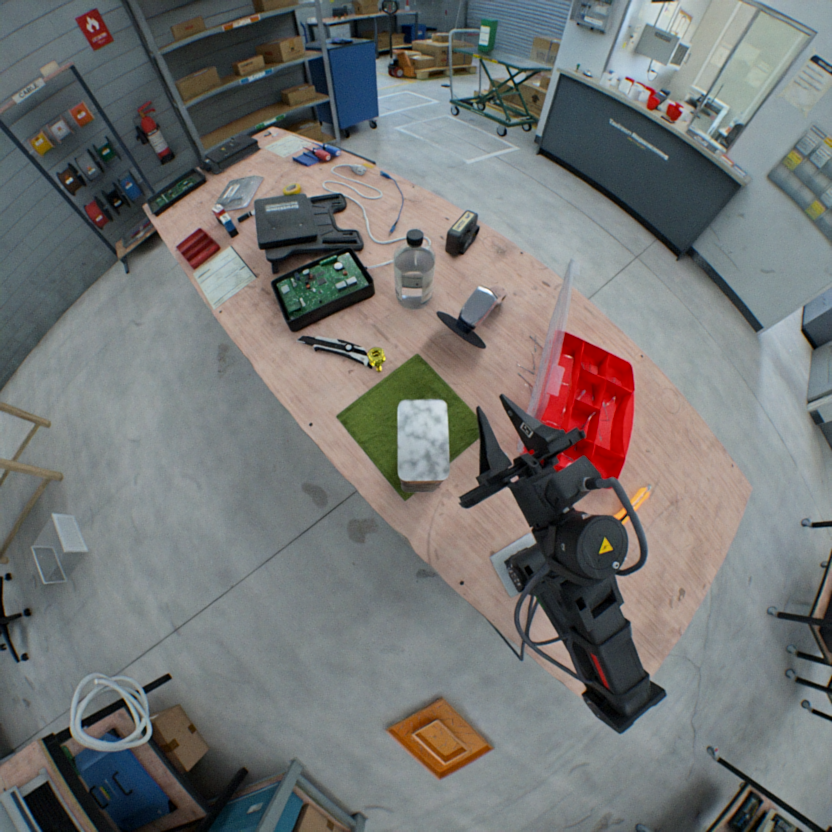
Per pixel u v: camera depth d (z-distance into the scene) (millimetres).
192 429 1485
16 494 1309
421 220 824
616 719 260
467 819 860
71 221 1352
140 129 1223
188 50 1007
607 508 592
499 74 3308
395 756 1011
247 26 1081
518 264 776
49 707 857
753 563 1227
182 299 1749
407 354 690
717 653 1076
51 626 1059
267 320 720
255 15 895
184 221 871
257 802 709
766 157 918
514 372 680
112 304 1779
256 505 1380
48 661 973
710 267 1844
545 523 319
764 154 917
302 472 1429
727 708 938
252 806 687
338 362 685
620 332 721
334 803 893
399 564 1315
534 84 2219
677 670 1078
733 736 856
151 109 1161
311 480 1419
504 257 783
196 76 1072
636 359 698
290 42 1205
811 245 985
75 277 1688
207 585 1253
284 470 1431
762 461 1427
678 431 642
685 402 665
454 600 1267
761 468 1412
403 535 582
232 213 863
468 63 3095
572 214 2005
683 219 1646
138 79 961
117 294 1808
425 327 711
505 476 347
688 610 509
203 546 1310
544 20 2534
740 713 907
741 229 1401
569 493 247
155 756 662
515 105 2488
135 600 1193
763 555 1235
